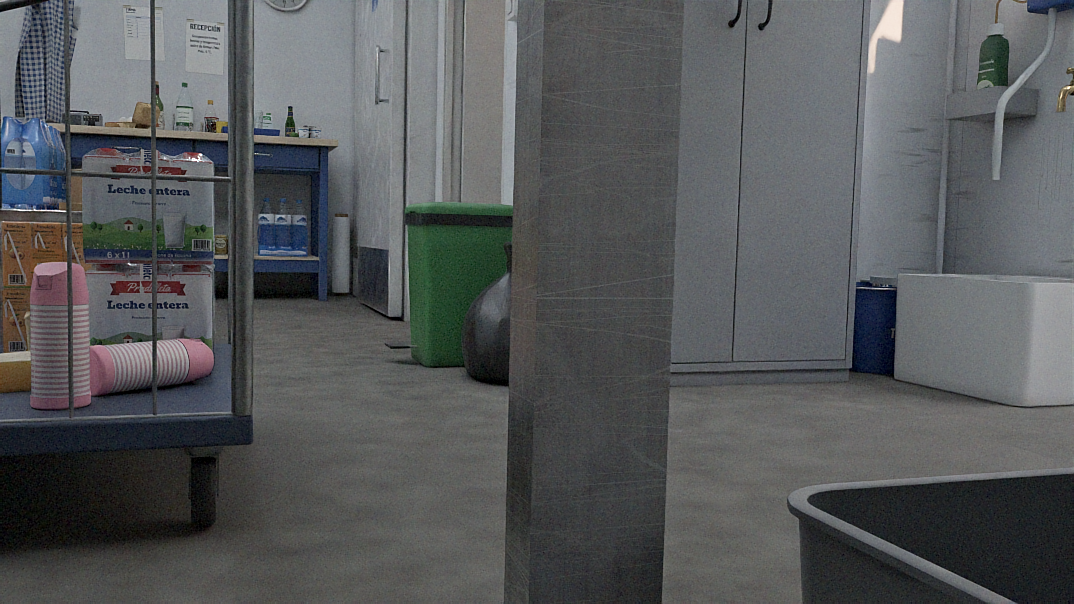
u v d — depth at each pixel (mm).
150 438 1200
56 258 1728
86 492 1458
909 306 2798
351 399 2304
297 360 2953
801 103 2674
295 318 4302
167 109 5556
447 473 1625
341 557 1199
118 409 1256
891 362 2977
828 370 2784
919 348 2761
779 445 1912
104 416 1191
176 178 1200
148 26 5488
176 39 5542
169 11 5518
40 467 1599
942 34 3287
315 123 5825
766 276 2684
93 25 5400
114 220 1483
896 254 3301
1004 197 3100
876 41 3206
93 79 5422
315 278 5808
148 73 5509
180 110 5432
